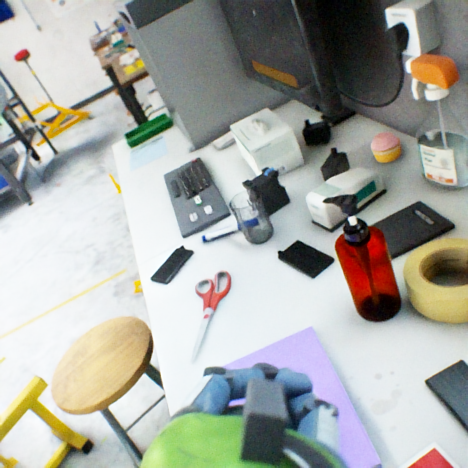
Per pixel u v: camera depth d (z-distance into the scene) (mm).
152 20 1262
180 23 1285
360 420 557
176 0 1255
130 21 1297
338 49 1164
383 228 801
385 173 948
